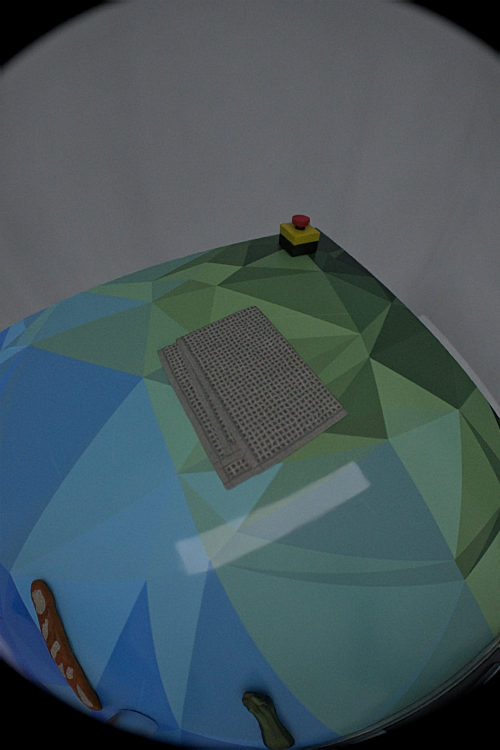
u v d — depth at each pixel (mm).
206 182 535
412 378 377
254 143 493
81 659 127
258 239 598
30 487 263
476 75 293
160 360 386
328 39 274
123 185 455
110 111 308
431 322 1726
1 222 350
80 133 314
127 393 357
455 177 760
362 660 156
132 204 500
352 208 760
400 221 886
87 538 239
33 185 341
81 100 255
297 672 154
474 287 1281
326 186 660
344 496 282
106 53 186
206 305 461
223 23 207
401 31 211
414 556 231
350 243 892
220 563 238
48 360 389
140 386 364
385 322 445
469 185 818
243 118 432
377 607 199
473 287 1288
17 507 242
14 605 146
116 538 244
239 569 235
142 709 86
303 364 376
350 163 615
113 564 225
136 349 403
